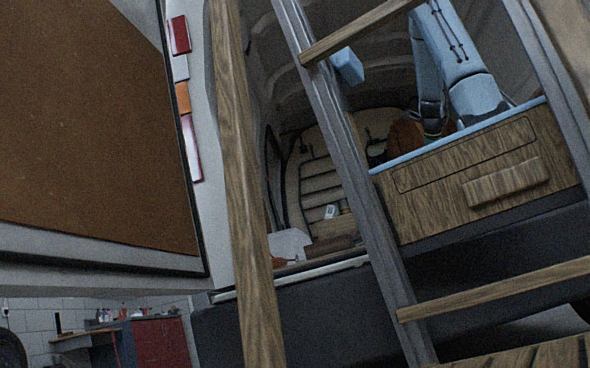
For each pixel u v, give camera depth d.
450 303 0.794
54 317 4.503
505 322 1.005
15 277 0.484
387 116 3.785
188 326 6.783
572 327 2.212
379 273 0.894
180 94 1.393
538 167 0.773
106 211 0.709
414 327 0.866
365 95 3.595
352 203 0.911
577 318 2.401
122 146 0.824
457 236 0.873
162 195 0.934
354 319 1.034
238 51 0.681
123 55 0.934
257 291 0.518
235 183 0.581
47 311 4.413
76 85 0.721
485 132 0.827
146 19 1.138
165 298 6.924
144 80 1.010
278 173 3.718
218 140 1.375
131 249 0.757
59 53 0.694
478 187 0.830
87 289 0.630
